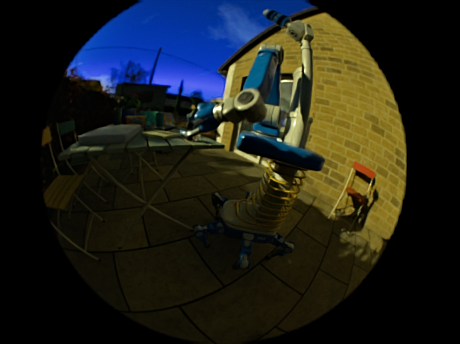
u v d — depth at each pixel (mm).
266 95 290
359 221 898
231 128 3216
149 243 635
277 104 498
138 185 1225
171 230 811
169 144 424
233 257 685
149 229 748
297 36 260
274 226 608
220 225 675
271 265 617
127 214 793
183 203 1153
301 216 1174
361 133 929
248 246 559
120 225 658
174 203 1121
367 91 618
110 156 1716
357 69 594
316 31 796
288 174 552
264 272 565
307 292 323
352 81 797
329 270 433
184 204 1143
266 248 774
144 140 406
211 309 294
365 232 657
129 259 445
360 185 987
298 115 394
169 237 743
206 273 538
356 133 1007
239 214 756
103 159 1533
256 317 232
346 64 736
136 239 617
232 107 286
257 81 265
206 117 331
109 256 373
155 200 1085
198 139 510
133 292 241
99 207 693
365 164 916
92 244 353
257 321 200
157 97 3914
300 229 972
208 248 733
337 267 421
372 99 586
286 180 563
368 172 791
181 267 541
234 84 2950
